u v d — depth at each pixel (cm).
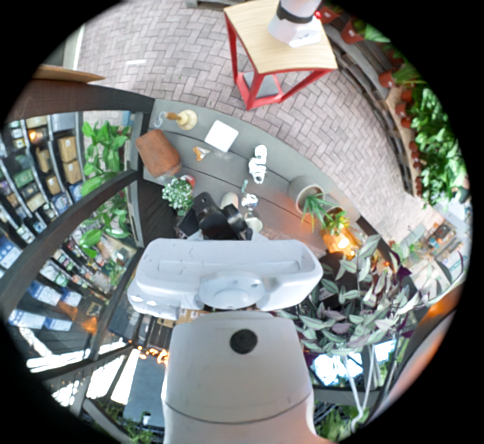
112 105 15.3
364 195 124.5
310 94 66.7
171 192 39.7
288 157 41.4
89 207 24.9
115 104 15.9
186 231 18.4
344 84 43.3
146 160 32.0
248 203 55.0
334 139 91.7
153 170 34.6
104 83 47.7
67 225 16.9
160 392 182.5
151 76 60.8
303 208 45.3
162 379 242.4
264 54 17.8
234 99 85.7
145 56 40.0
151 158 31.6
